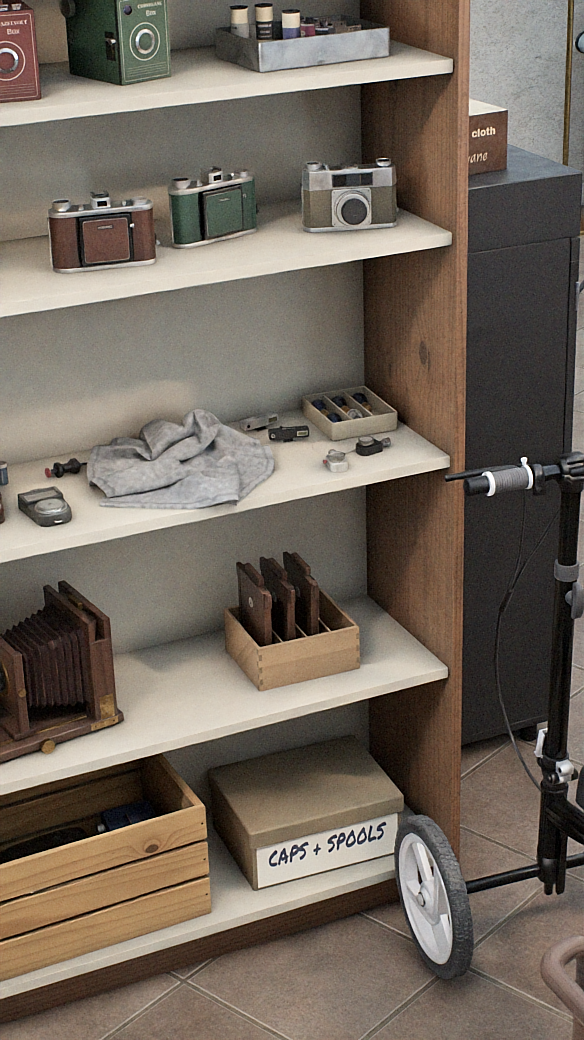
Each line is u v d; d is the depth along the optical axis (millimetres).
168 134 2564
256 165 2640
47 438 2662
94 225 2340
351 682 2752
